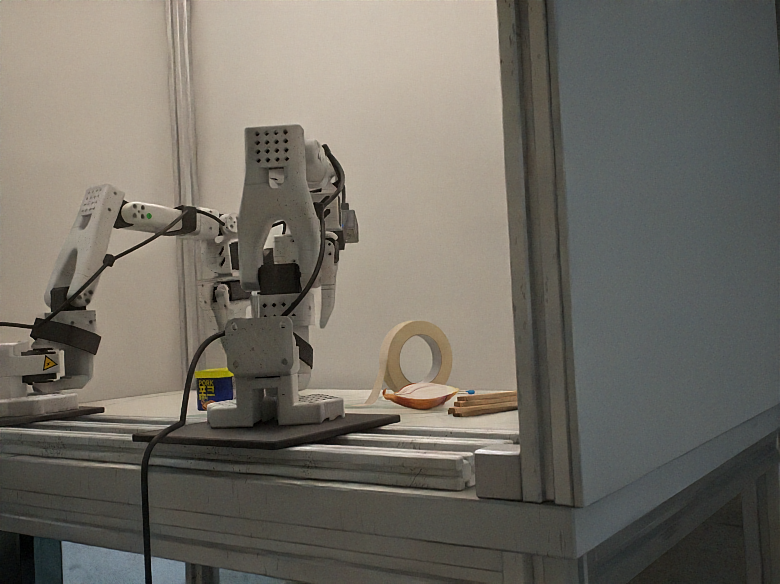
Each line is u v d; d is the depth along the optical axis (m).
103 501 0.692
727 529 1.123
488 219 1.161
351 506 0.537
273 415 0.701
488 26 1.159
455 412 0.870
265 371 0.652
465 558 0.502
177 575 1.723
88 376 0.935
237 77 1.426
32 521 0.748
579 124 0.475
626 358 0.513
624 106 0.536
